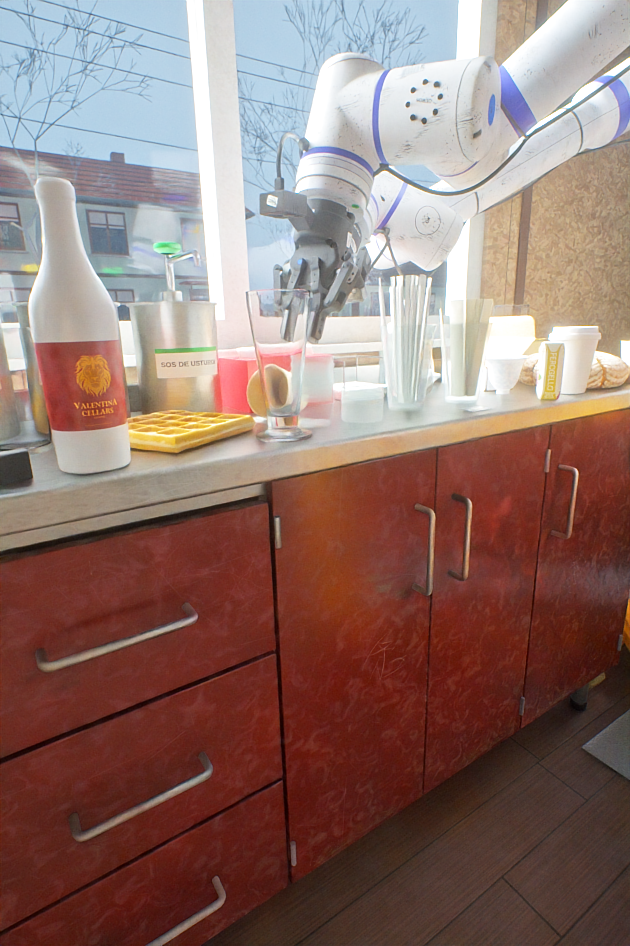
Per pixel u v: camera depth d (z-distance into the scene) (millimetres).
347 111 619
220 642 666
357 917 938
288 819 811
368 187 654
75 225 499
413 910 946
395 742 916
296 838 829
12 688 537
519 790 1182
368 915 940
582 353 974
